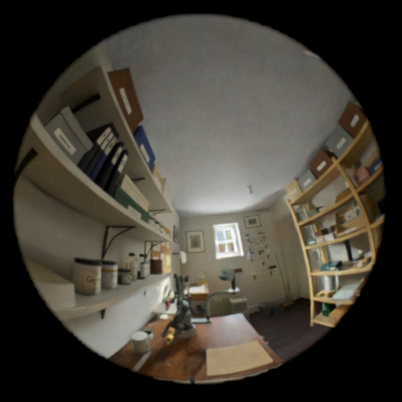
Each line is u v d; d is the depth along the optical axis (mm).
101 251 419
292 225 2177
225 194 1920
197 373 133
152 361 181
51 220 200
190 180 1516
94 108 252
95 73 150
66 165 143
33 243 114
